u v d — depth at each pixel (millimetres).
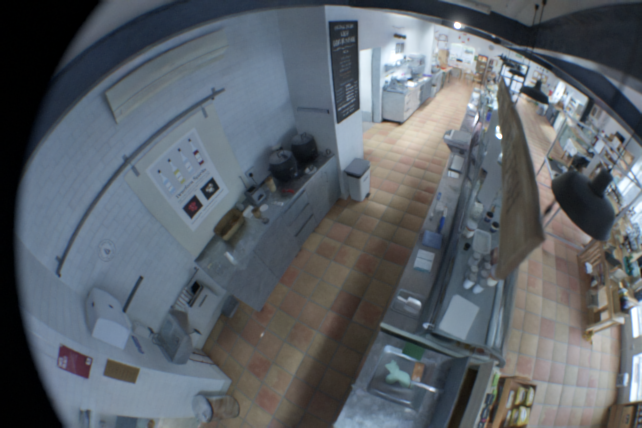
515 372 2003
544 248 3061
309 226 2792
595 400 1534
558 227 3359
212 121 1359
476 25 1266
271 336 2187
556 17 416
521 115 6857
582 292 2579
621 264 2064
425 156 4283
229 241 1872
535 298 2559
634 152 2371
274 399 1760
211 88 1185
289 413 1692
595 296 2462
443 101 6553
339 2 1284
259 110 1871
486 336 1167
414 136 4776
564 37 477
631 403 997
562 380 1843
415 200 3511
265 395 1769
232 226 1974
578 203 691
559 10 357
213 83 1176
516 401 1061
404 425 1097
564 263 2899
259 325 2245
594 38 259
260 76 1622
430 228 2047
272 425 1569
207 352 1919
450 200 2280
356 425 1088
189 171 1345
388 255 2901
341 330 2309
